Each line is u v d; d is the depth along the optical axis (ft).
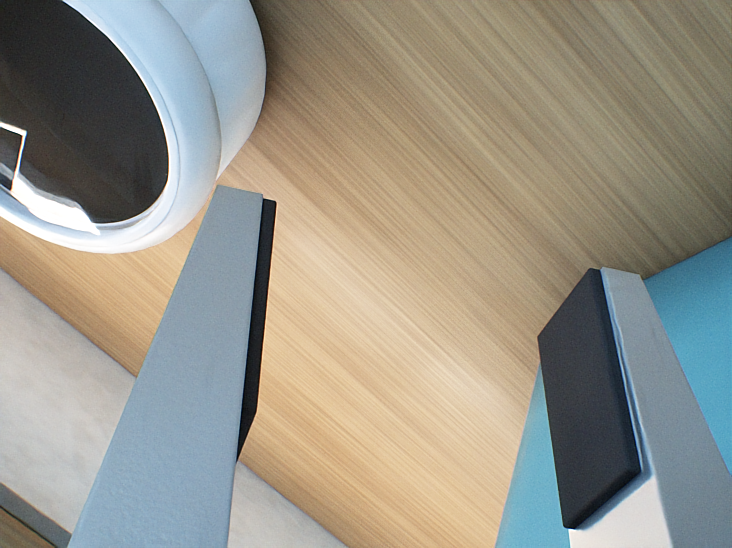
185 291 0.332
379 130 0.995
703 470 0.351
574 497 0.386
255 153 1.073
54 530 1.066
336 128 1.012
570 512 0.387
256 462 1.519
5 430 1.294
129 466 0.280
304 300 1.216
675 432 0.360
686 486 0.343
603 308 0.400
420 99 0.952
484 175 0.990
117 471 0.278
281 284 1.209
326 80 0.974
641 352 0.385
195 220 1.181
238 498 1.509
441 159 0.994
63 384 1.385
